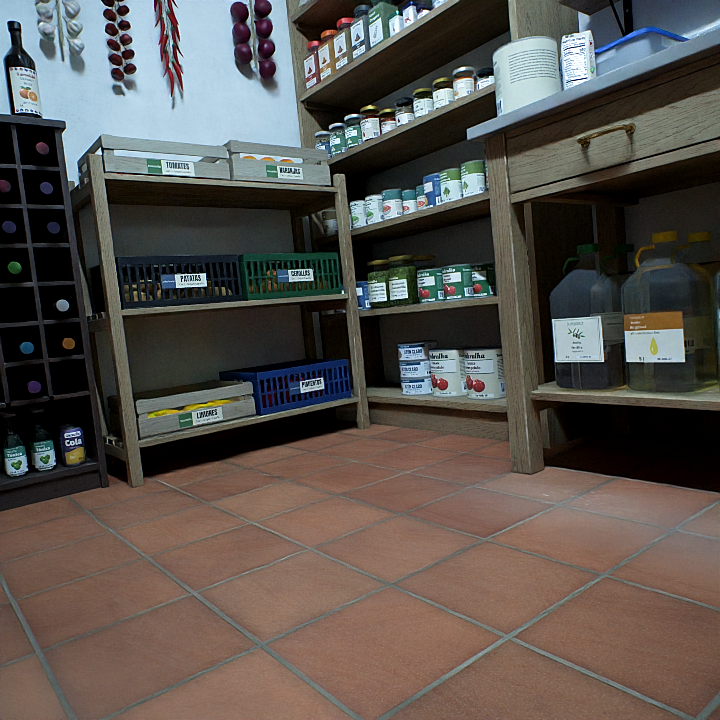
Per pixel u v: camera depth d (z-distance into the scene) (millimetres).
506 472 1567
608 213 1782
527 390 1511
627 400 1317
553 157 1362
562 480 1452
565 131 1331
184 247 2264
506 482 1481
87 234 2053
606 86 1213
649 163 1201
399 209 2211
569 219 1826
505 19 1968
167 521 1442
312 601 960
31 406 1940
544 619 837
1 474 1799
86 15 2052
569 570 978
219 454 2147
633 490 1330
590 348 1403
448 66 2284
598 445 1746
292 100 2557
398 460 1805
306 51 2543
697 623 790
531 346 1521
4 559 1293
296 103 2570
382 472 1688
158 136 2204
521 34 1683
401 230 2356
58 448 1871
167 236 2224
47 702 760
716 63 1087
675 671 697
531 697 677
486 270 2068
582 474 1484
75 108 2030
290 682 750
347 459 1881
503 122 1415
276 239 2509
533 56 1412
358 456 1906
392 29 2075
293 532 1281
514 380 1521
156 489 1750
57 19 1996
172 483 1801
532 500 1331
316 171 2231
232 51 2386
